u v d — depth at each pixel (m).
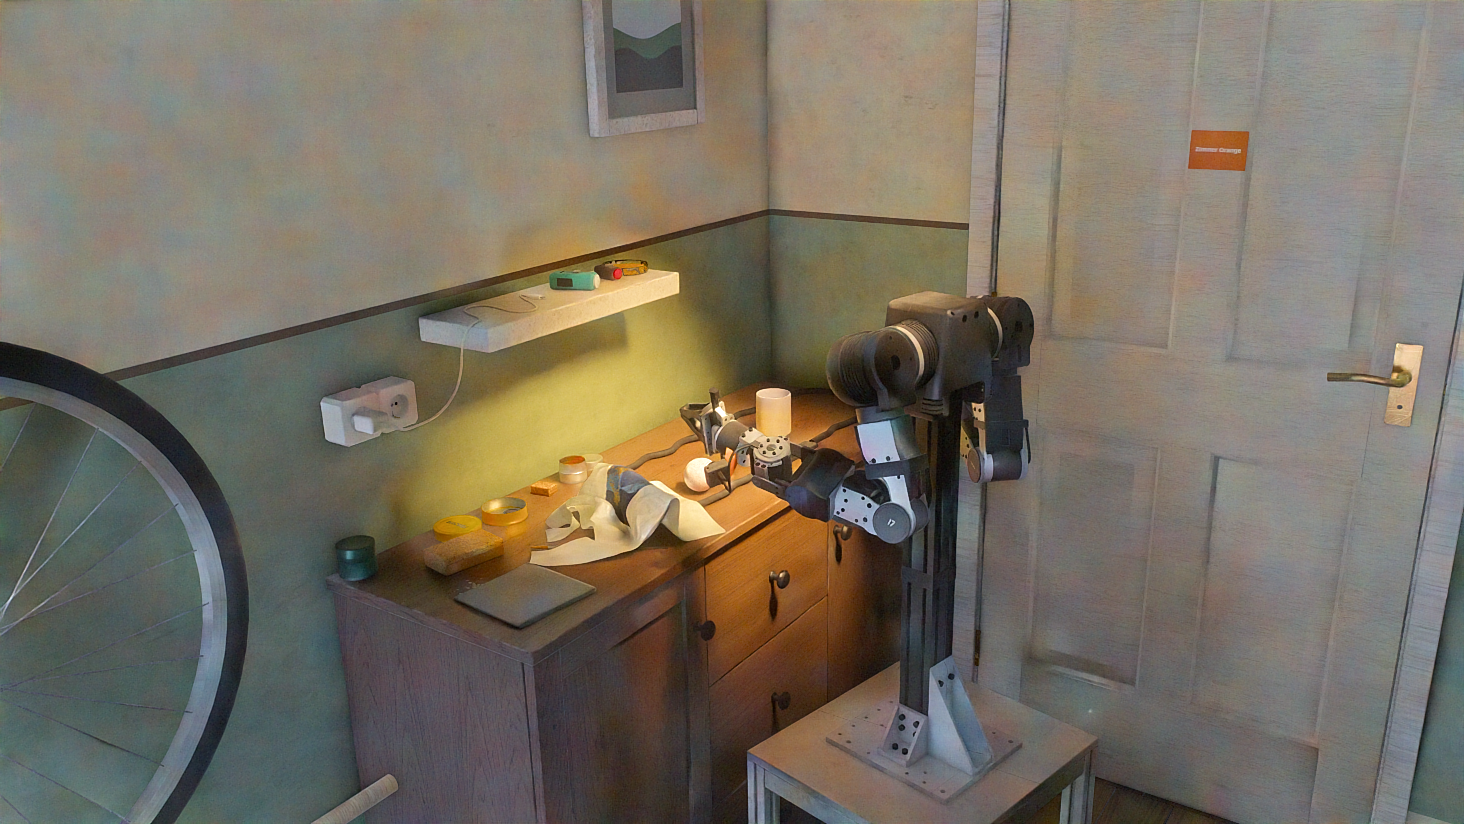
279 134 1.661
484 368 2.063
